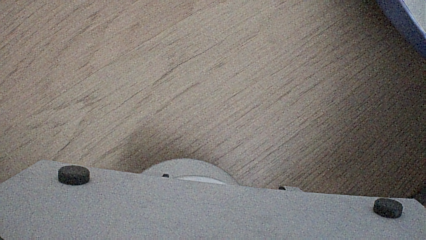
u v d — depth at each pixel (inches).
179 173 7.69
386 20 11.28
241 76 10.21
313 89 10.65
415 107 11.48
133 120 9.61
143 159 9.65
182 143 9.86
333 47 10.82
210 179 7.25
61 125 9.23
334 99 10.79
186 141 9.88
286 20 10.52
